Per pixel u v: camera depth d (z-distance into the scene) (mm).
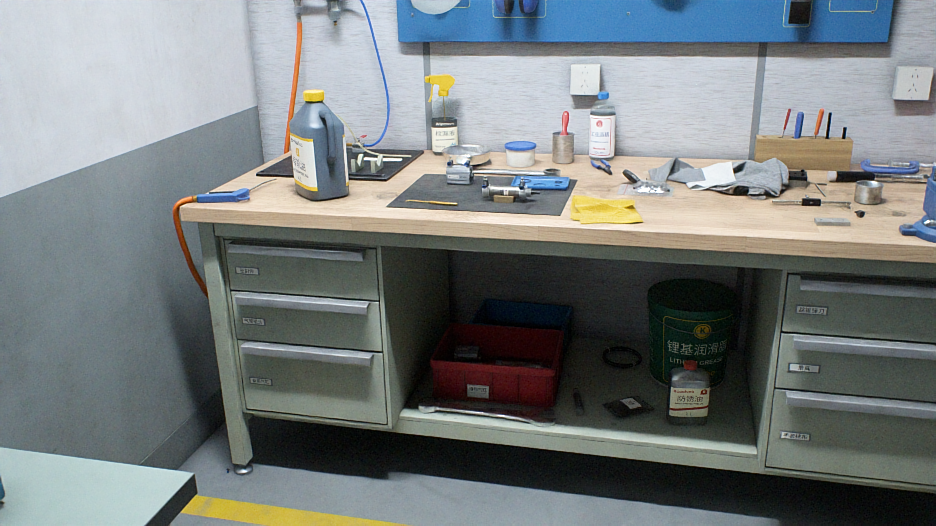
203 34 2462
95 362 2085
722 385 2438
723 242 1836
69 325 1985
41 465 1079
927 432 1920
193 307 2501
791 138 2342
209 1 2482
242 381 2341
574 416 2293
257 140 2819
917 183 2188
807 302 1882
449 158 2455
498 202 2095
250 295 2214
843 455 1989
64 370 1978
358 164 2414
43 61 1852
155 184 2280
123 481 1042
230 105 2635
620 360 2601
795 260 1841
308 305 2168
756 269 2421
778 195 2111
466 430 2283
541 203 2079
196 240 2494
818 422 1975
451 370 2357
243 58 2695
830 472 2012
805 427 1987
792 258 1842
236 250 2161
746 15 2325
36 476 1056
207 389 2607
